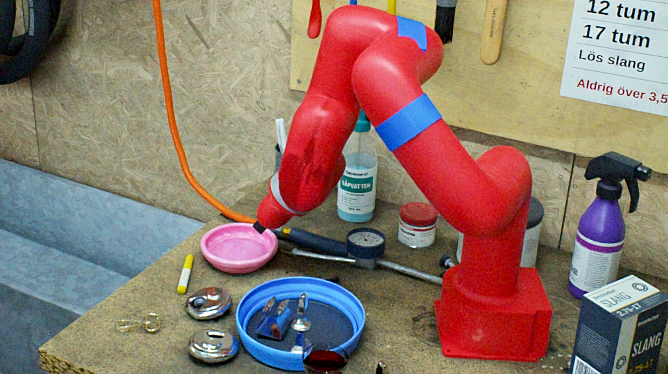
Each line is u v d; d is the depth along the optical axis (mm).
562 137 1363
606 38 1278
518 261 1156
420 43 1078
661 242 1361
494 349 1169
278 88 1618
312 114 1151
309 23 1468
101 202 1872
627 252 1394
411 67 1034
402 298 1297
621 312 1052
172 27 1692
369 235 1382
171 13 1682
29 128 2001
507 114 1395
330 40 1143
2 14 1648
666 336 1236
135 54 1764
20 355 1619
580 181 1391
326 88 1168
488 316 1149
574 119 1344
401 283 1334
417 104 1011
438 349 1189
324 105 1156
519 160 1104
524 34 1336
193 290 1299
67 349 1166
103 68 1821
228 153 1733
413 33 1093
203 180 1792
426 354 1178
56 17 1774
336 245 1388
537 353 1180
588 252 1272
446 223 1511
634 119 1300
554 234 1445
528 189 1104
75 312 1476
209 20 1642
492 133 1419
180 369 1134
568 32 1303
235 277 1335
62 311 1512
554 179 1411
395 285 1328
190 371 1131
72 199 1915
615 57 1281
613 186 1242
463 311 1162
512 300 1168
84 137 1922
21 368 1632
